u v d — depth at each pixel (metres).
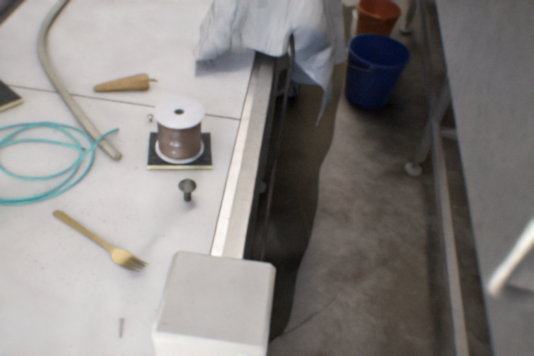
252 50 1.283
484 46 0.393
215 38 1.144
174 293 0.523
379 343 1.531
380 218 1.899
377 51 2.429
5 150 0.938
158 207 0.879
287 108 2.330
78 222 0.837
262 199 1.905
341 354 1.493
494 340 0.279
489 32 0.388
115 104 1.069
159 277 0.778
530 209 0.268
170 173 0.941
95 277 0.767
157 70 1.175
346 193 1.975
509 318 0.267
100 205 0.868
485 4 0.411
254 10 1.154
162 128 0.905
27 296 0.732
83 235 0.820
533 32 0.308
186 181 0.865
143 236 0.831
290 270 1.687
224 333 0.497
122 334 0.706
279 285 1.641
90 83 1.113
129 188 0.903
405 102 2.465
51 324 0.706
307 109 2.340
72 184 0.889
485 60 0.384
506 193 0.301
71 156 0.945
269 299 0.533
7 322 0.701
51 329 0.701
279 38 1.129
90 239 0.816
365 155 2.150
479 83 0.387
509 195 0.296
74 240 0.811
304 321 1.558
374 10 2.833
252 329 0.503
